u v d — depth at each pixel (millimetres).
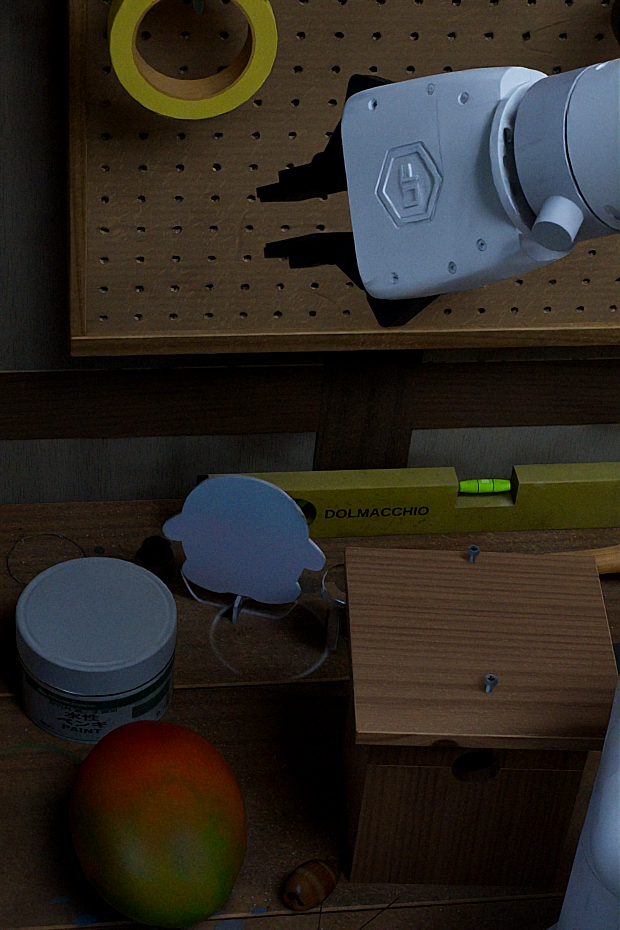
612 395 1582
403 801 1262
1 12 1295
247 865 1319
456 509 1563
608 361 1559
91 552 1531
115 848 1224
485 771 1257
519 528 1586
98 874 1232
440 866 1306
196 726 1407
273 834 1340
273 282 1423
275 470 1587
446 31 1309
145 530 1555
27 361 1483
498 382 1557
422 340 1468
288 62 1308
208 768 1262
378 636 1233
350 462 1591
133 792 1236
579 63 1338
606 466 1577
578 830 1363
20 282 1435
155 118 1322
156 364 1501
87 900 1288
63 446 1541
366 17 1294
